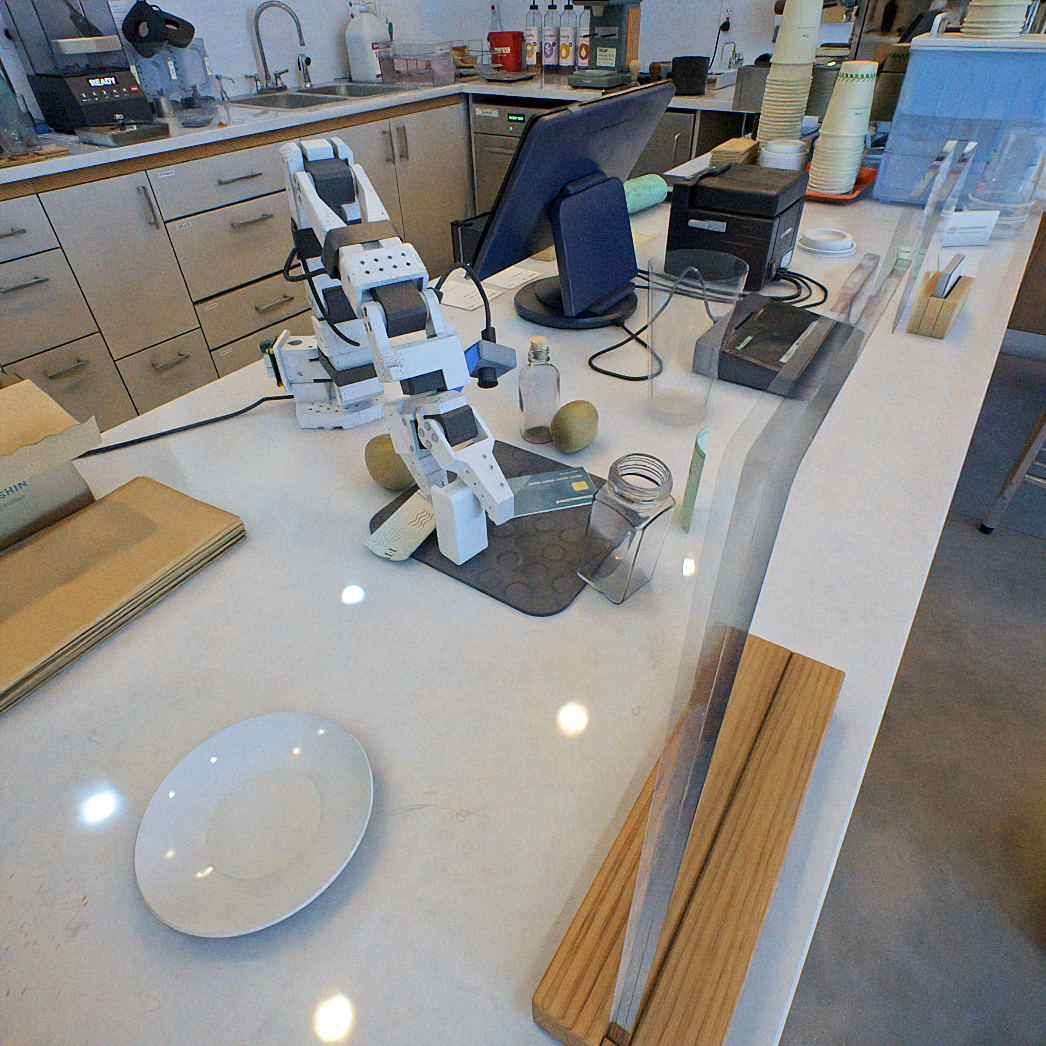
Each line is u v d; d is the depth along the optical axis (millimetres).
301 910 325
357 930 318
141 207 1998
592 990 270
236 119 2225
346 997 297
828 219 1201
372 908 325
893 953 1104
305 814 356
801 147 1314
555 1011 265
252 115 2289
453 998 296
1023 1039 1013
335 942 314
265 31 2703
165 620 475
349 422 670
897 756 1379
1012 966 1086
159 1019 292
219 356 2381
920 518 546
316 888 316
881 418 668
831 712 369
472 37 3365
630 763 382
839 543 524
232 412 704
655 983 272
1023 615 1670
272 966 307
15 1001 298
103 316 2017
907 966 1089
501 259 798
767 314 789
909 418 667
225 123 2141
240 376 769
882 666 431
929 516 547
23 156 1726
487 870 338
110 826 359
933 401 692
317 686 428
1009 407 2454
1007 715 1449
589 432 610
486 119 2900
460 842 349
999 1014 1037
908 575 495
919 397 699
